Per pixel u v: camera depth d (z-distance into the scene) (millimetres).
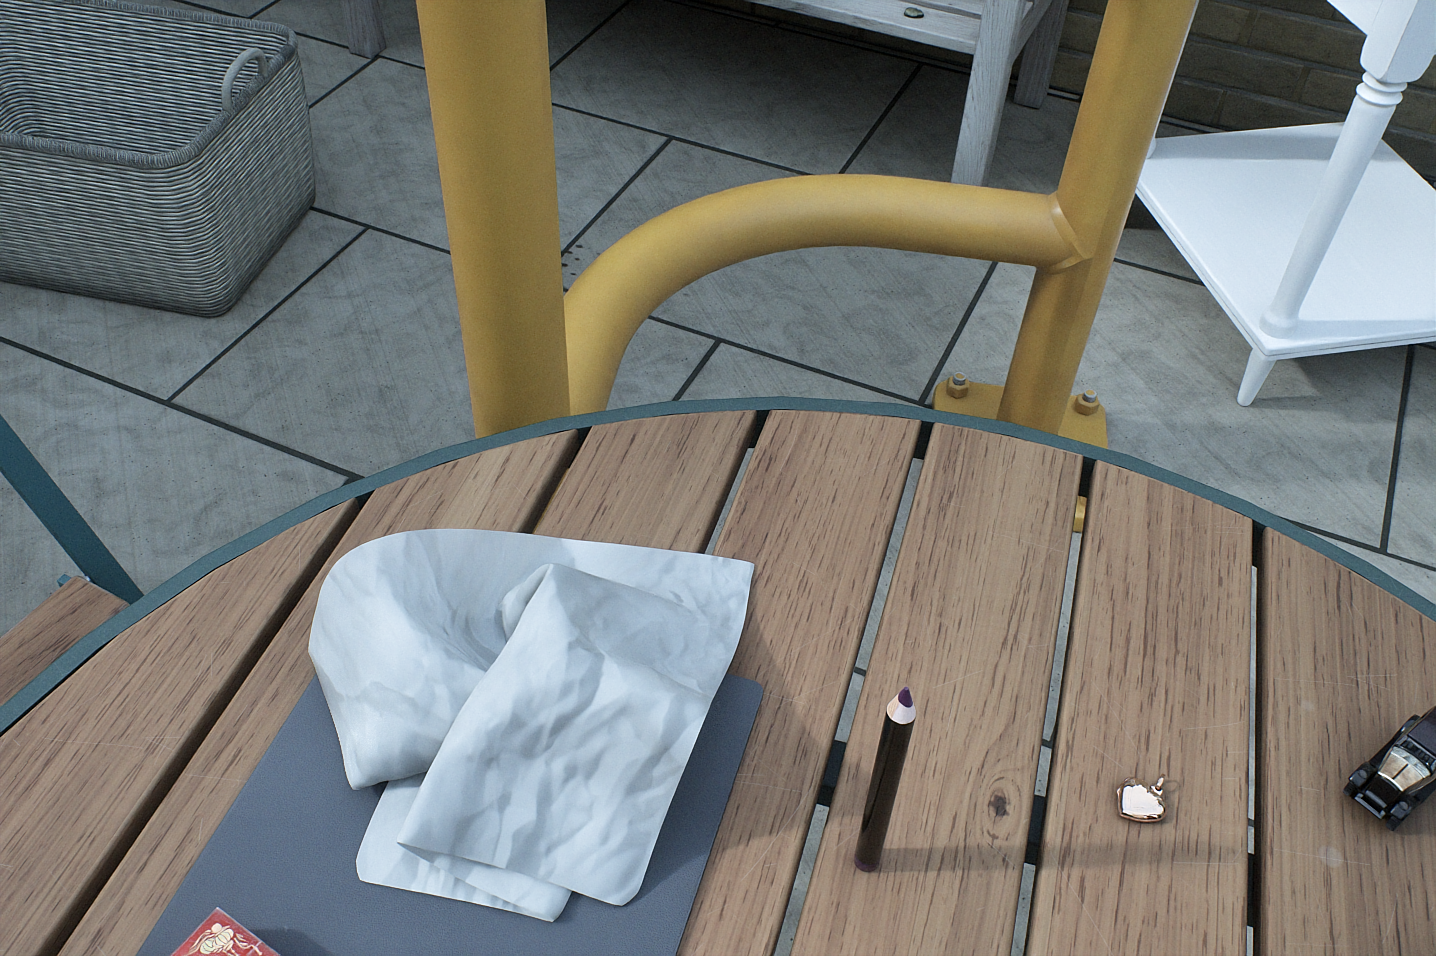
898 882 489
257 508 1594
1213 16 2176
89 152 1637
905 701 414
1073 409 1719
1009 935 476
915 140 2241
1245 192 1913
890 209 1410
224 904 473
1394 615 588
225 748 521
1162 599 590
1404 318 1712
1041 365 1523
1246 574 602
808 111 2297
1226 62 2215
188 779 511
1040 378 1536
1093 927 479
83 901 481
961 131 1959
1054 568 601
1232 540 617
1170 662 565
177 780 511
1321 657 570
